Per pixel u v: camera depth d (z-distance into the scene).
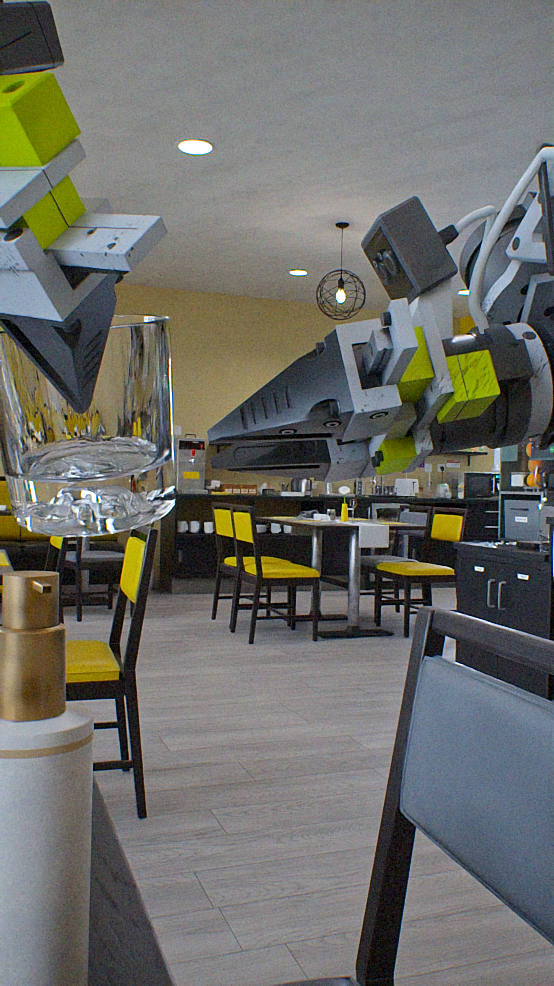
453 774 0.821
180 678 4.196
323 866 2.158
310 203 5.396
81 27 3.361
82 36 3.429
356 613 5.499
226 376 8.040
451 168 4.754
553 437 0.438
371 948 0.923
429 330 0.344
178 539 7.321
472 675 0.831
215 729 3.340
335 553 7.791
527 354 0.378
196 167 4.824
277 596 7.363
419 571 5.523
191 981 1.648
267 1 3.151
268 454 0.425
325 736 3.279
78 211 0.270
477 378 0.342
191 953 1.746
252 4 3.173
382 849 0.939
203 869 2.127
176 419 7.880
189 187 5.153
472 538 8.324
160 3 3.180
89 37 3.435
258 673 4.346
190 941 1.791
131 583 2.529
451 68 3.623
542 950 1.787
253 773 2.841
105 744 3.118
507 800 0.735
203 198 5.347
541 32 3.322
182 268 7.105
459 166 4.722
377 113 4.075
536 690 3.506
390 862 0.928
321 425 0.360
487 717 0.783
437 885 2.069
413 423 0.386
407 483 8.304
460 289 7.632
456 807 0.805
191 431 7.932
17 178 0.254
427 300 0.397
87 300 0.280
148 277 7.444
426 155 4.576
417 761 0.891
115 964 0.423
